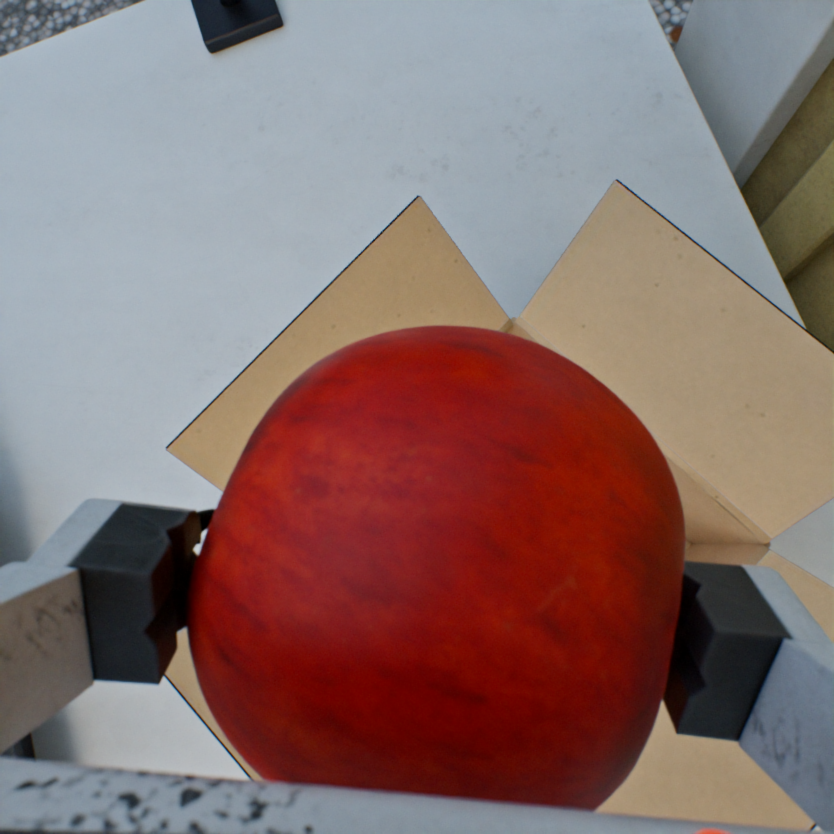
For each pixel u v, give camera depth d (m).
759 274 0.419
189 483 0.435
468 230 0.445
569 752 0.070
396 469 0.072
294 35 0.486
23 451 0.451
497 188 0.448
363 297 0.280
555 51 0.461
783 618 0.082
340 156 0.464
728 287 0.255
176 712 0.410
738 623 0.080
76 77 0.499
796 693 0.077
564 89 0.455
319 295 0.274
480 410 0.076
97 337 0.460
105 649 0.081
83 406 0.452
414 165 0.457
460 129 0.458
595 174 0.442
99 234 0.474
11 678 0.072
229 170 0.472
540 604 0.068
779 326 0.250
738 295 0.254
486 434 0.074
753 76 0.459
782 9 0.408
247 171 0.470
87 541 0.080
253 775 0.239
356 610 0.069
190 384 0.447
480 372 0.080
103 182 0.481
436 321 0.299
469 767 0.068
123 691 0.416
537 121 0.453
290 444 0.079
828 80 0.422
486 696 0.067
